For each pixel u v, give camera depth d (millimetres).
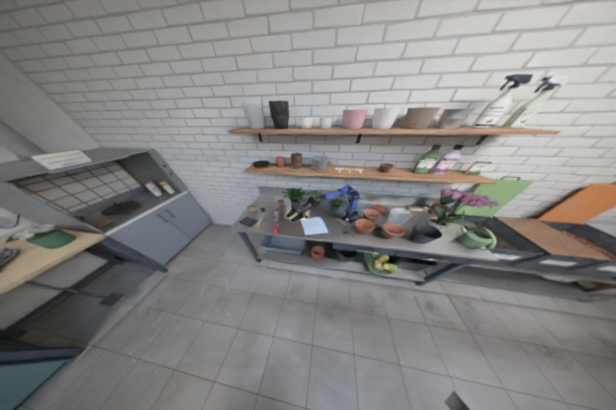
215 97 1002
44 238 925
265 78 879
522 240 1049
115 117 1235
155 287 1477
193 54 851
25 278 815
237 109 1034
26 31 900
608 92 707
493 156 991
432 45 688
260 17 711
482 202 778
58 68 1026
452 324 1187
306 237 1057
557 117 799
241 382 946
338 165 1227
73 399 899
